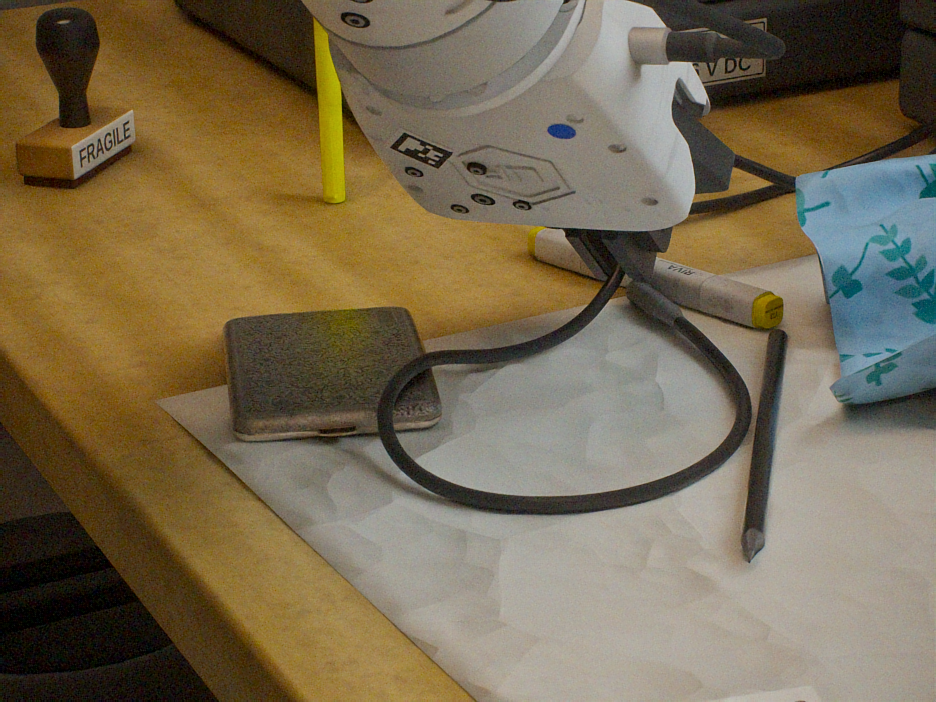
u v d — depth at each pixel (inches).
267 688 24.25
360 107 28.17
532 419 29.81
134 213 37.94
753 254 35.50
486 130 27.67
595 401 30.31
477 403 30.33
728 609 24.95
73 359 32.07
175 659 63.28
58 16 38.99
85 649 63.12
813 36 43.16
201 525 27.16
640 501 27.36
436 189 29.81
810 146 40.63
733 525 26.79
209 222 37.44
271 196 38.63
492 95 26.36
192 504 27.69
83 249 36.33
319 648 24.39
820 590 25.32
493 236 36.53
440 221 37.26
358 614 25.06
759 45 26.05
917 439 28.96
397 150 28.96
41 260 35.89
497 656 24.12
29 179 39.39
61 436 30.27
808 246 35.79
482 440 29.23
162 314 33.62
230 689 25.47
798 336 32.30
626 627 24.63
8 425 32.94
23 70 46.45
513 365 31.52
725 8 42.19
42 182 39.33
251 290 34.47
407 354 30.86
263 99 44.16
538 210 29.61
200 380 31.27
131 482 28.31
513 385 30.87
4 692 61.98
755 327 32.49
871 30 43.73
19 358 32.14
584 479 28.06
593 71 26.48
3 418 33.14
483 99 26.39
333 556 26.32
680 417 29.76
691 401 30.24
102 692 62.28
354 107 28.25
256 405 29.44
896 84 44.22
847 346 31.68
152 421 30.02
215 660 25.79
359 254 35.87
